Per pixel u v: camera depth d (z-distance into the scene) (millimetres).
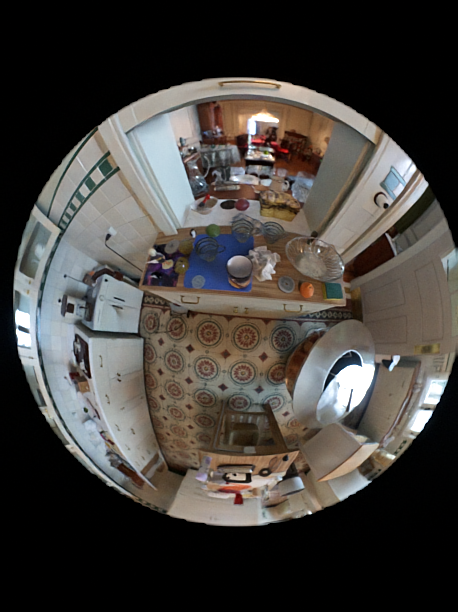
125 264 920
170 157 228
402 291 451
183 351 1282
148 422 871
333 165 178
